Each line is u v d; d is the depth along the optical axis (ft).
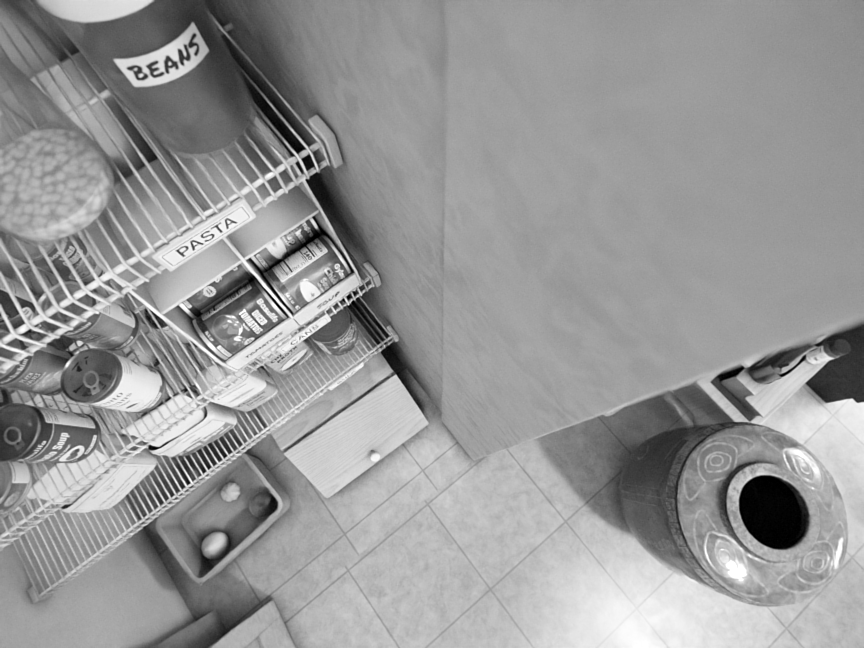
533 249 0.722
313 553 4.395
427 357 2.963
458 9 0.512
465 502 4.521
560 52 0.431
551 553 4.381
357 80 1.019
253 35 1.511
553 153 0.533
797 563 2.995
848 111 0.277
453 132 0.698
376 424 4.053
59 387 2.222
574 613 4.231
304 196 1.981
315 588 4.307
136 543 4.239
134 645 3.469
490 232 0.816
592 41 0.395
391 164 1.184
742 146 0.344
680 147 0.389
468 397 2.243
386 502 4.526
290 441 3.799
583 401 0.964
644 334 0.614
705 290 0.470
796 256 0.364
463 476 4.593
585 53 0.409
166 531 4.101
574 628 4.196
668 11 0.327
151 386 2.162
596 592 4.281
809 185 0.322
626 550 4.384
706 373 0.557
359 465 4.124
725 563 2.997
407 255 1.664
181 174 1.980
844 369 4.342
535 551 4.387
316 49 1.109
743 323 0.455
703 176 0.388
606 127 0.442
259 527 4.070
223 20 1.734
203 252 1.911
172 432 2.871
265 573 4.347
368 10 0.784
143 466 3.082
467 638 4.178
